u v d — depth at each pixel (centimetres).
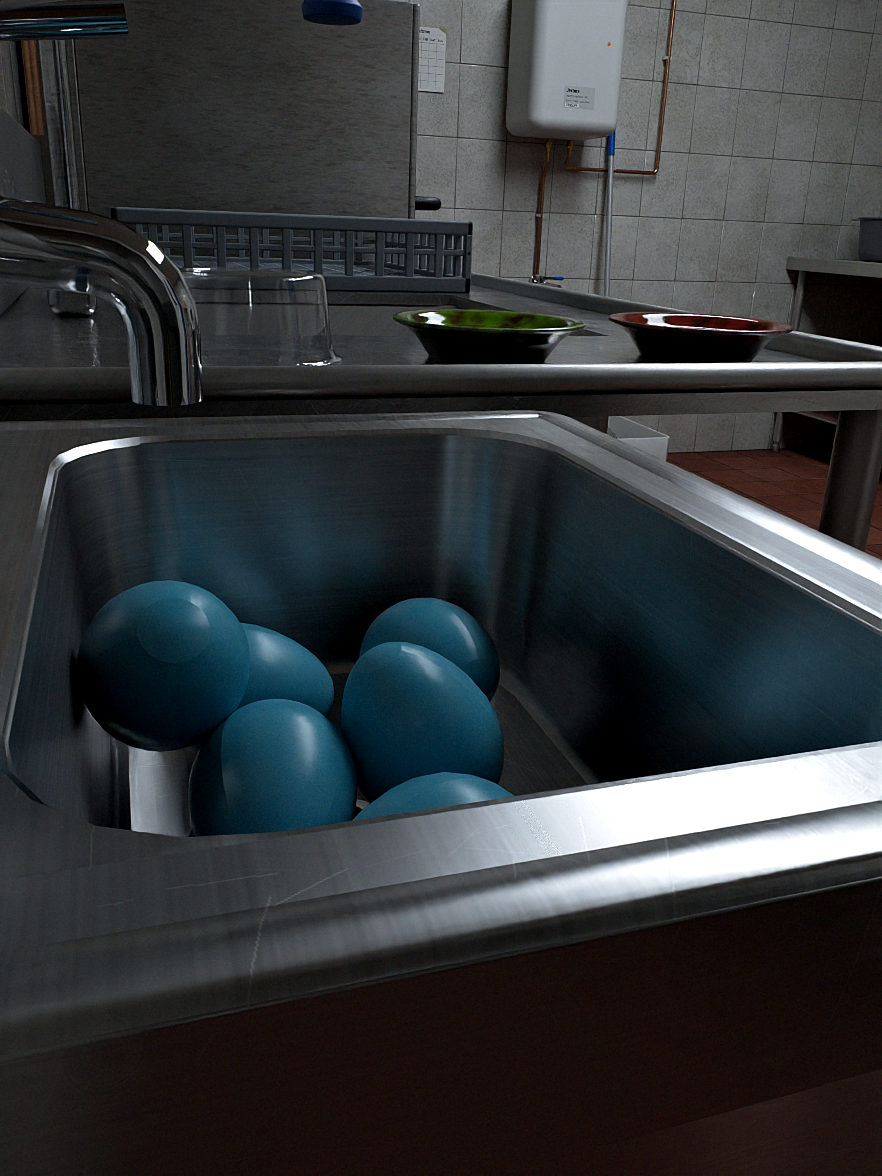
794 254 434.7
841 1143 19.0
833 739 28.4
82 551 42.2
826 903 16.1
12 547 29.8
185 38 169.2
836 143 422.4
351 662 50.9
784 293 440.0
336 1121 14.4
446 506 50.3
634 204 403.8
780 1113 18.1
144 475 45.2
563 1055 15.4
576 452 45.3
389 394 58.5
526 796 18.0
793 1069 17.4
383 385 57.8
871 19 407.8
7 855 15.8
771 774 19.0
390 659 34.9
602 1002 15.3
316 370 56.6
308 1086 14.0
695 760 34.9
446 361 73.9
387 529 49.8
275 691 39.7
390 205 189.4
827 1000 17.0
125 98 169.5
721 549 33.7
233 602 48.3
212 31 170.1
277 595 48.9
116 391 53.4
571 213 397.1
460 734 34.7
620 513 40.3
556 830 17.0
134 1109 13.2
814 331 451.7
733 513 36.5
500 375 60.0
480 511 50.1
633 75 385.3
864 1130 19.1
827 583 29.6
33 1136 12.8
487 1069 15.0
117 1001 12.8
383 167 186.6
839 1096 18.5
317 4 98.0
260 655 39.8
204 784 32.4
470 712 35.2
